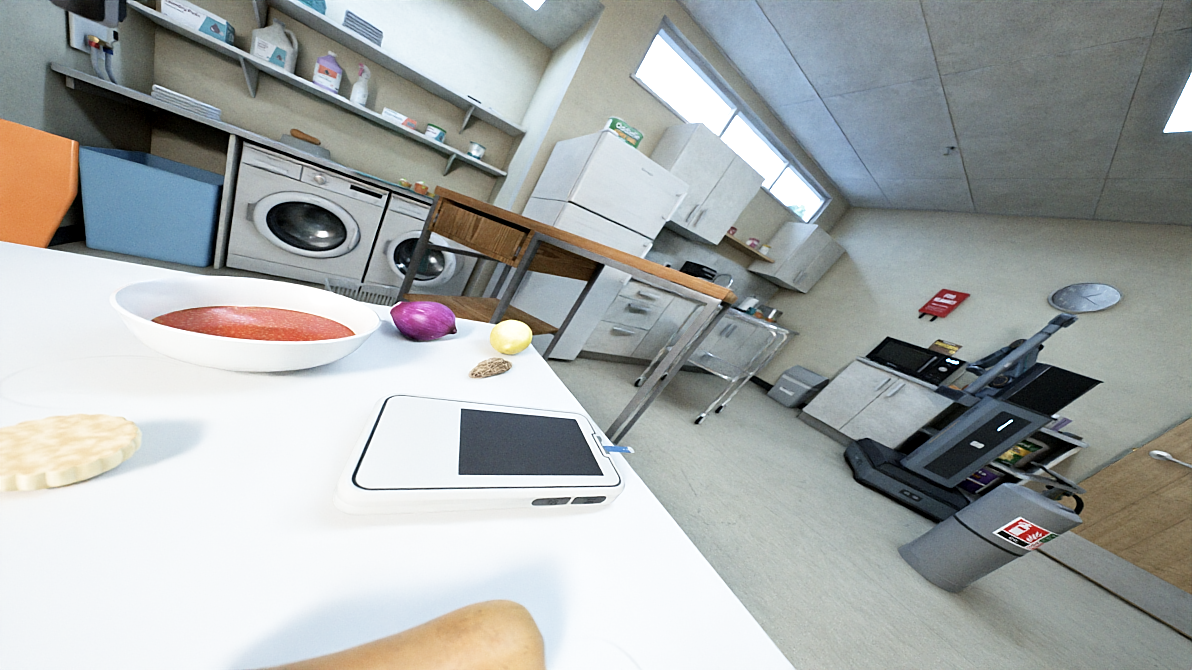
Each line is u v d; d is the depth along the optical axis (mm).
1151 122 1480
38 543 126
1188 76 1204
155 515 147
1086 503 1956
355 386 282
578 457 263
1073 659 1186
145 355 232
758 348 3414
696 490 1358
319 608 137
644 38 1806
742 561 1069
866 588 1156
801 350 3528
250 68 1667
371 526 176
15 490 135
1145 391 1984
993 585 1471
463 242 1056
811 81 1982
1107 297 2150
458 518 198
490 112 2057
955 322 2681
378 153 2165
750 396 3168
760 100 2320
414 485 184
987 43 1405
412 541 176
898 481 1939
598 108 1920
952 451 1840
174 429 188
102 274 306
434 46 1976
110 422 161
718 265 3172
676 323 2581
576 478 238
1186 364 1908
